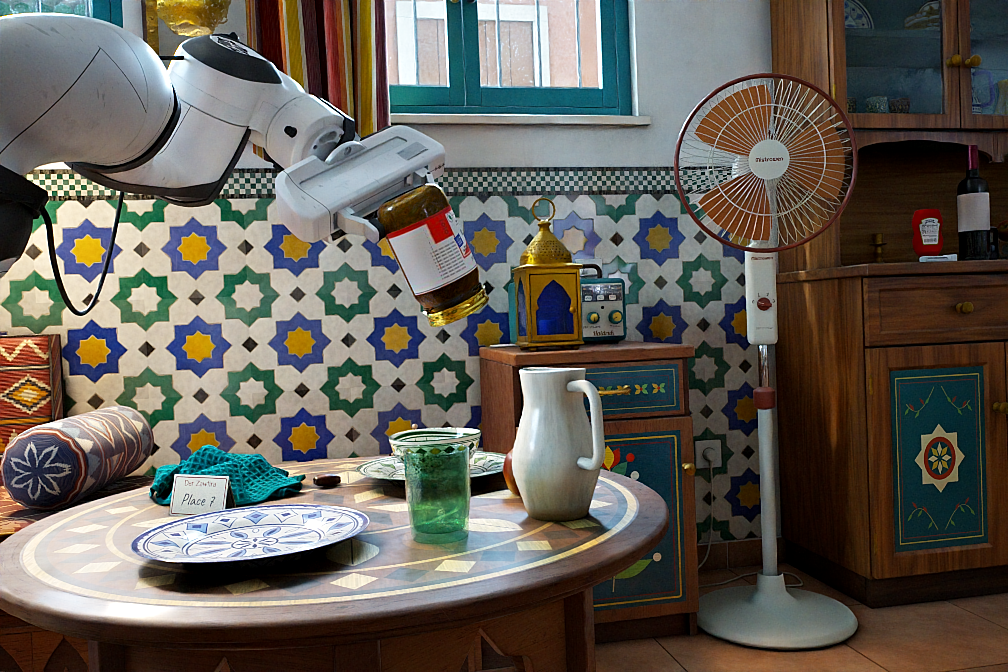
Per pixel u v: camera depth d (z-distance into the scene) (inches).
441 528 35.54
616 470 76.57
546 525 36.84
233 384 87.92
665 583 77.63
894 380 83.27
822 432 90.83
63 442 64.01
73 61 22.71
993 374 85.17
